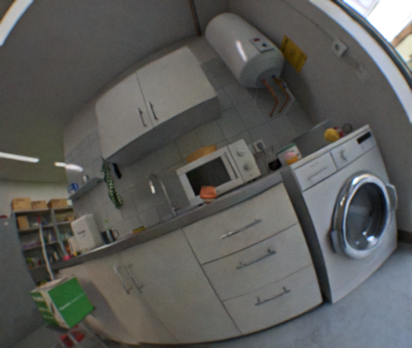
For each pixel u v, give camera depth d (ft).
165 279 1.965
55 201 7.029
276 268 1.806
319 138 2.285
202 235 1.946
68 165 4.672
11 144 2.936
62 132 5.268
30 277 2.991
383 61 1.005
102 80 4.421
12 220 3.137
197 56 4.296
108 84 4.699
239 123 3.968
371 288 1.318
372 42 1.031
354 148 1.761
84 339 1.436
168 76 3.170
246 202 1.910
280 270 1.797
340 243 1.611
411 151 1.083
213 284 1.886
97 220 4.323
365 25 0.971
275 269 1.806
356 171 1.752
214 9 3.399
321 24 1.463
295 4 1.520
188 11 3.222
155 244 2.011
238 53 2.792
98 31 2.420
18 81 1.603
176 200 3.746
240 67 2.935
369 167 1.717
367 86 1.493
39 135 4.173
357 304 1.268
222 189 2.750
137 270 2.023
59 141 5.586
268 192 1.886
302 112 3.785
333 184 1.796
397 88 0.968
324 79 2.441
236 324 1.795
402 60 0.804
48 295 1.042
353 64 1.498
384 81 1.093
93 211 4.363
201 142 4.051
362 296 1.331
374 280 1.405
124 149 3.297
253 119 3.932
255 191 1.859
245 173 2.735
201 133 4.066
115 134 3.232
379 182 1.544
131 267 2.037
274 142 3.836
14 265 2.355
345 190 1.678
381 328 0.592
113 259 2.083
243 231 1.891
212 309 1.858
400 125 1.161
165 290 1.955
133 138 3.156
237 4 2.942
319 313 1.656
